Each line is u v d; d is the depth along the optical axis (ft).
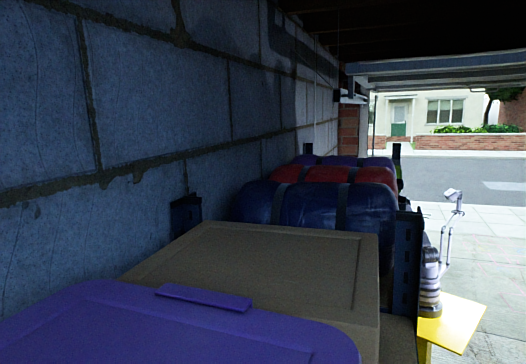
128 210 1.833
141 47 1.880
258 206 2.411
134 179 1.866
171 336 0.839
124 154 1.789
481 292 11.837
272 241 1.667
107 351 0.793
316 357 0.740
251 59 3.348
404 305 1.901
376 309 1.075
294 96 4.909
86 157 1.567
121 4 1.731
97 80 1.608
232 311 0.917
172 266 1.436
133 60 1.825
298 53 5.018
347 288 1.221
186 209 2.269
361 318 1.032
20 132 1.285
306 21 5.580
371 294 1.161
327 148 7.808
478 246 15.616
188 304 0.957
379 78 5.504
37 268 1.369
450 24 6.026
